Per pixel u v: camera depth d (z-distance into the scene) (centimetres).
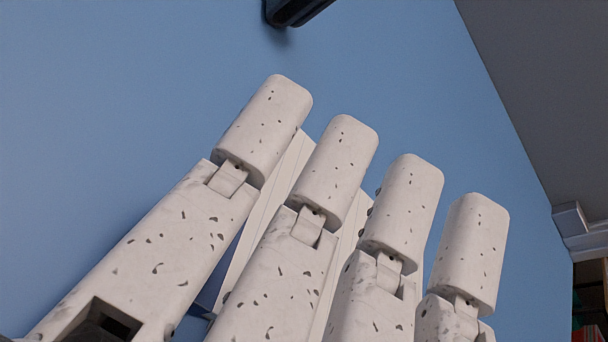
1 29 12.8
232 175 9.0
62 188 12.5
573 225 61.0
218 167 9.1
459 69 52.4
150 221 7.0
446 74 47.3
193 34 19.0
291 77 23.7
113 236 13.1
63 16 14.5
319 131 23.9
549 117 62.1
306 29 26.9
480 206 10.5
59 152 12.8
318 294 7.6
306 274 7.7
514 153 58.8
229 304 6.7
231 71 20.0
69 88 13.7
